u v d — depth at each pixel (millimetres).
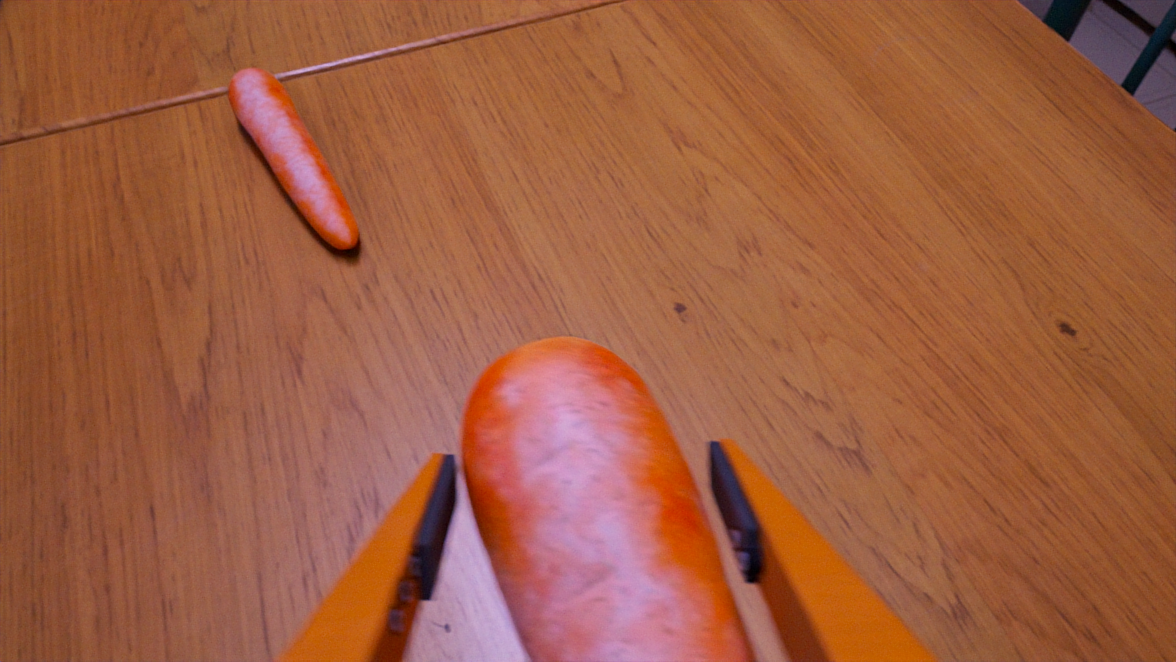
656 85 643
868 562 427
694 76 649
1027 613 412
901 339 505
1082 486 450
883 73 648
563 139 610
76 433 474
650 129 615
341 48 673
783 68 653
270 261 546
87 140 613
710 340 506
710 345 504
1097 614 411
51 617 416
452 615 413
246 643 407
